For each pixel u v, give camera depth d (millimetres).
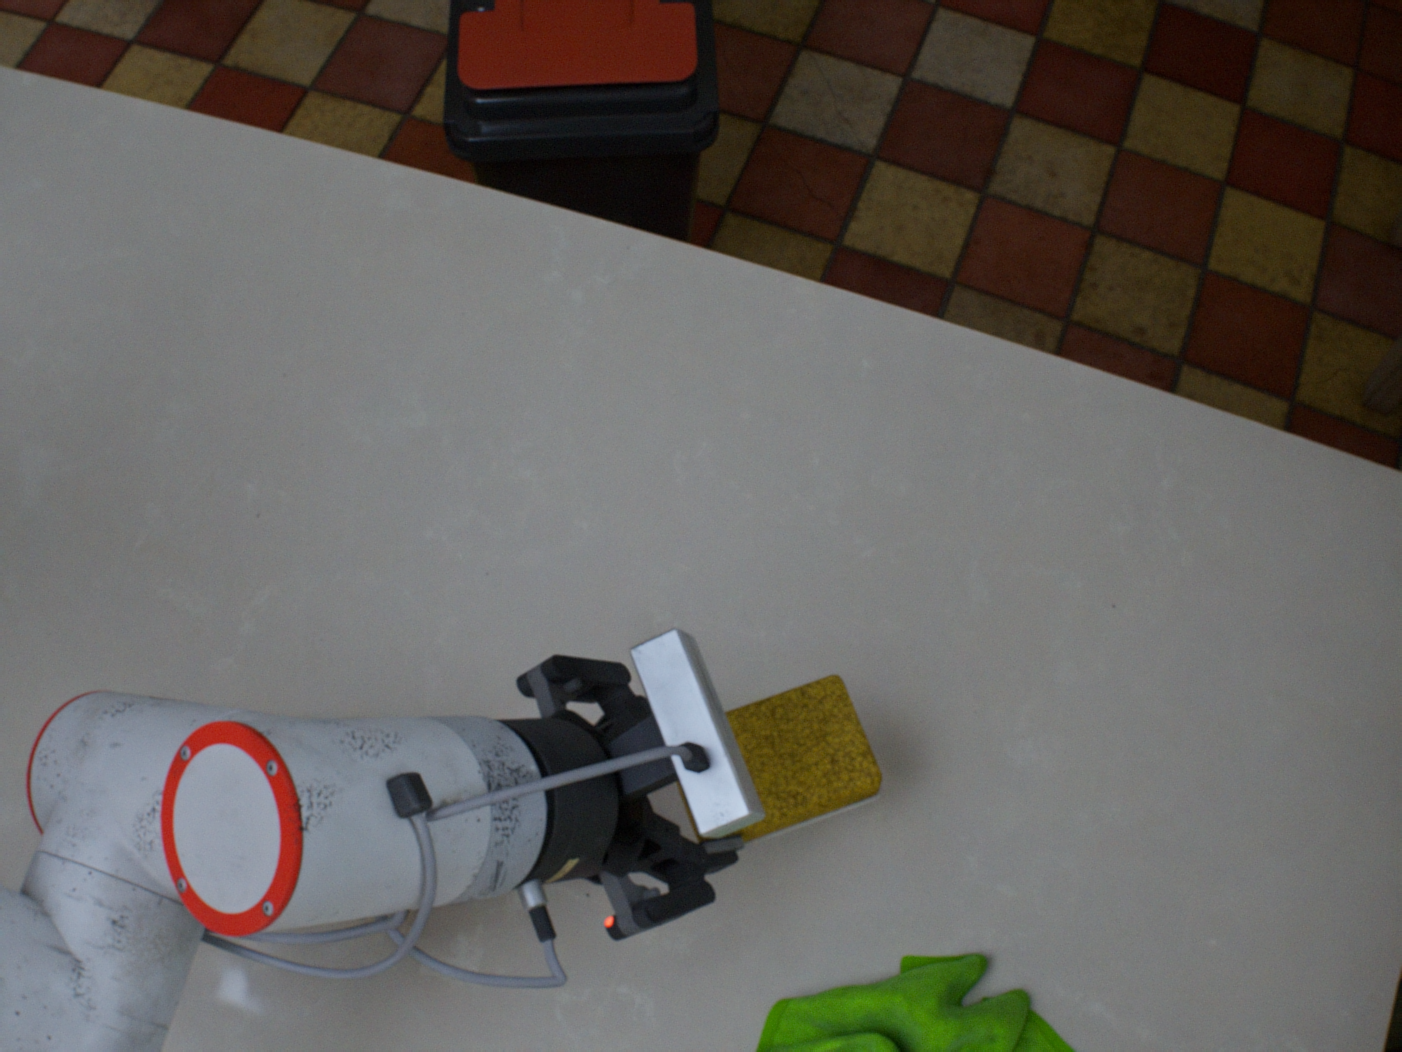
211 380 1002
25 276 1038
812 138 2047
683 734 666
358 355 1009
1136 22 2137
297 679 920
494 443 983
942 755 901
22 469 977
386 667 923
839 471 974
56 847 593
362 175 1068
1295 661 923
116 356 1011
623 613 937
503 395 996
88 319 1023
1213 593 941
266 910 528
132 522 961
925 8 2141
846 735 796
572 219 1051
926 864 875
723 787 656
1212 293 1949
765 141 2041
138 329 1019
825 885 871
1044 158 2033
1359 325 1935
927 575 946
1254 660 923
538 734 660
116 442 984
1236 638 929
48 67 2114
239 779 539
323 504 966
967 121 2056
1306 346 1919
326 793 537
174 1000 603
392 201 1058
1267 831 880
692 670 671
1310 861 873
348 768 552
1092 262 1966
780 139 2042
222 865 542
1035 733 906
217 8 2151
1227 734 905
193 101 2084
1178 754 900
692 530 958
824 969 852
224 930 540
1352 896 864
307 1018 840
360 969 625
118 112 1096
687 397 995
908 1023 805
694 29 1474
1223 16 2146
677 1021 841
